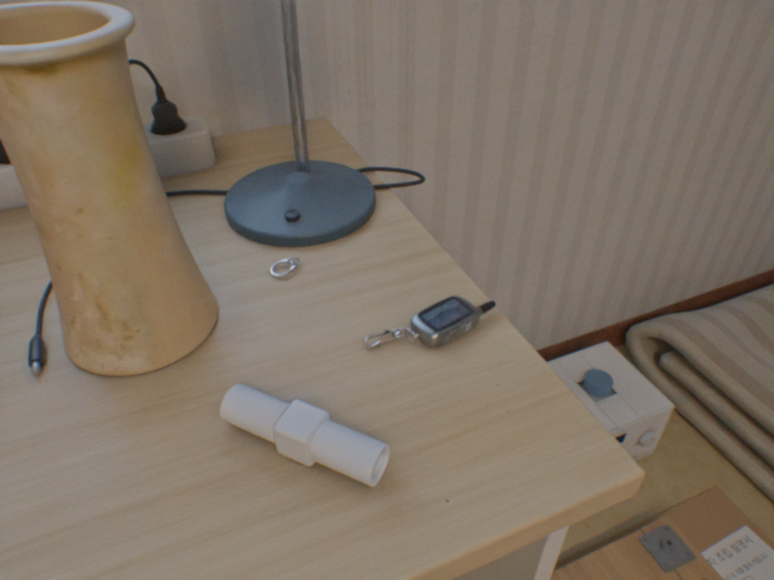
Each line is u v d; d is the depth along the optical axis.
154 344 0.411
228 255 0.529
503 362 0.420
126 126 0.347
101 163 0.342
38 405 0.398
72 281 0.380
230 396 0.368
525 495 0.339
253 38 0.706
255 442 0.371
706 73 1.033
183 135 0.629
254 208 0.559
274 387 0.406
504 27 0.827
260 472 0.355
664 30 0.941
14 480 0.353
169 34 0.667
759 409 1.077
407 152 0.884
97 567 0.311
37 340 0.433
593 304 1.308
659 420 1.110
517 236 1.085
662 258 1.309
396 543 0.319
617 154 1.063
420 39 0.789
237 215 0.556
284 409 0.359
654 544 0.997
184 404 0.396
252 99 0.747
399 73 0.806
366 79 0.792
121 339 0.402
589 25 0.880
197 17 0.669
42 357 0.424
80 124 0.324
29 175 0.340
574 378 1.157
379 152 0.865
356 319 0.459
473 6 0.791
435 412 0.387
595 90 0.957
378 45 0.771
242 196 0.579
